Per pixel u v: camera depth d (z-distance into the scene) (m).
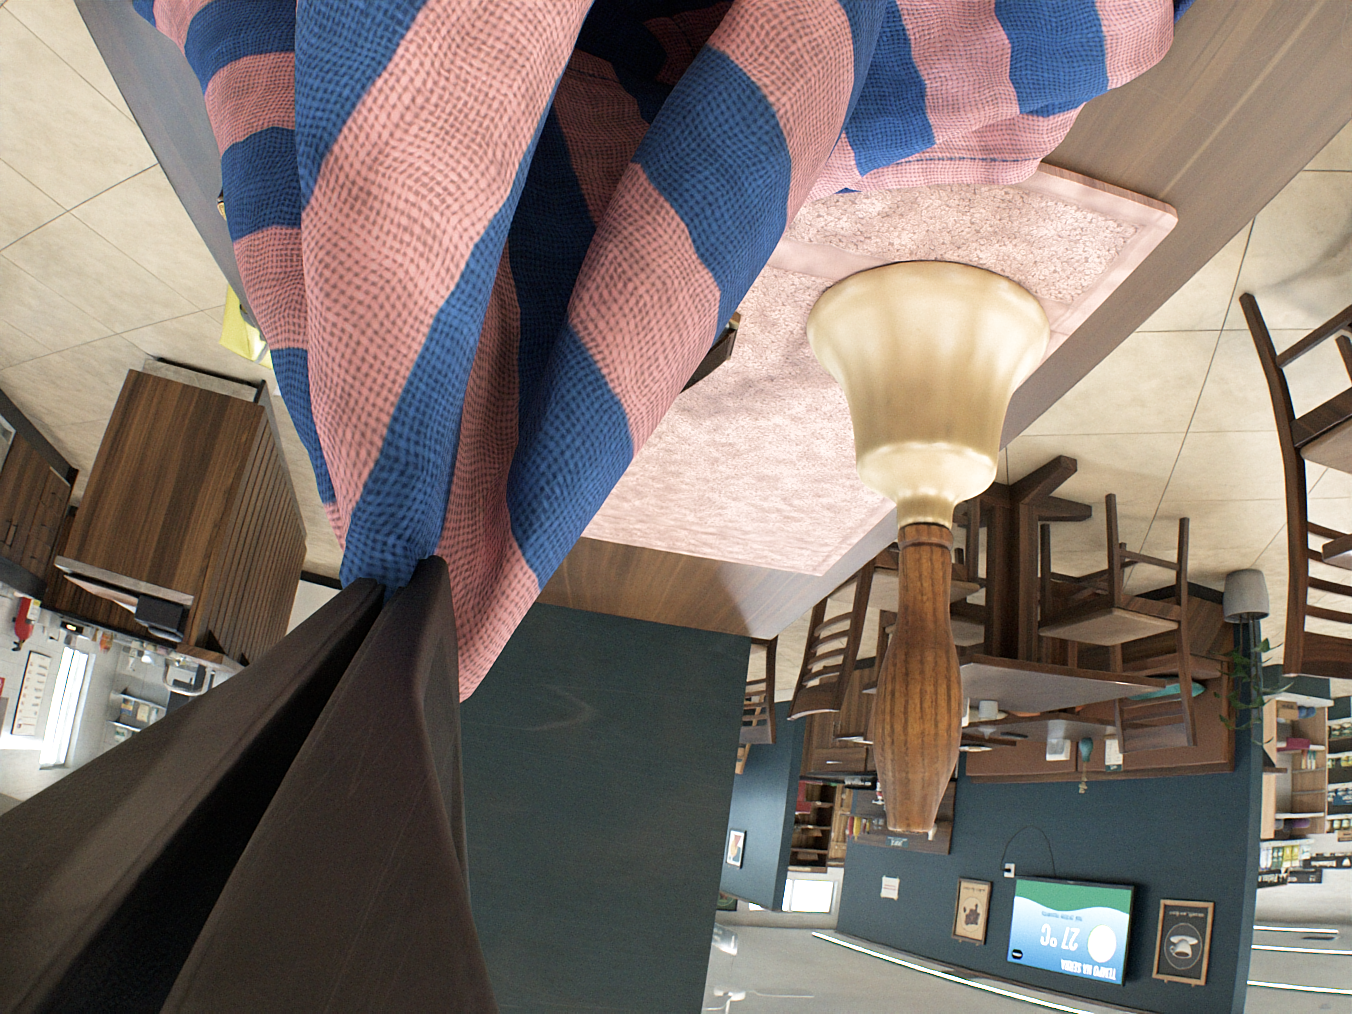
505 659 0.775
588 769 0.748
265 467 3.222
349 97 0.080
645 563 0.607
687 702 0.781
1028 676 2.370
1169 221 0.200
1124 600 2.718
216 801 0.053
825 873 9.430
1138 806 3.917
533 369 0.126
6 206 1.966
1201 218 0.200
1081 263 0.225
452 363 0.089
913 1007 5.542
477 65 0.082
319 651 0.072
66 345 2.877
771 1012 5.194
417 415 0.086
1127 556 2.800
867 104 0.175
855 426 0.260
